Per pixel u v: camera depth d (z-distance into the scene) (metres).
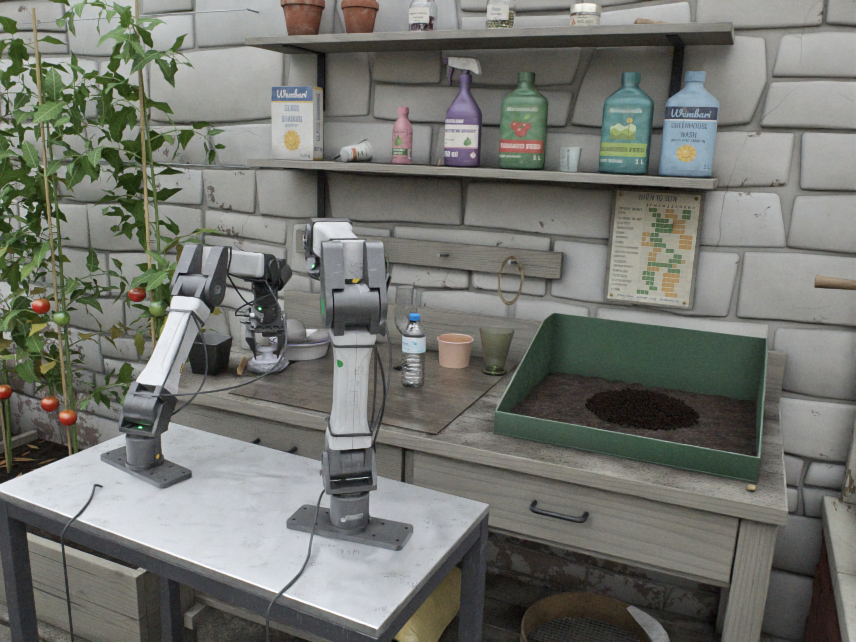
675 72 1.723
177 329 1.421
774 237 1.721
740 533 1.270
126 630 2.036
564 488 1.388
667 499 1.291
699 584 1.961
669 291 1.828
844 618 1.289
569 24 1.809
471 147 1.834
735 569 1.286
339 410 1.115
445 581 1.945
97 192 2.557
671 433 1.483
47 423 2.918
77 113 2.065
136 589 1.984
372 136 2.089
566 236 1.929
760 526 1.253
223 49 2.238
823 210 1.666
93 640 2.107
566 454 1.413
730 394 1.717
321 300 1.086
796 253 1.711
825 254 1.690
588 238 1.907
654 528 1.332
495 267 1.989
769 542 1.253
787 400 1.779
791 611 1.870
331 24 2.074
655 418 1.529
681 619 2.008
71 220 2.639
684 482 1.307
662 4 1.724
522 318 2.016
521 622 1.889
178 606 1.708
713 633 1.866
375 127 2.081
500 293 1.945
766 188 1.713
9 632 2.140
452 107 1.836
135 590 1.985
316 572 1.064
